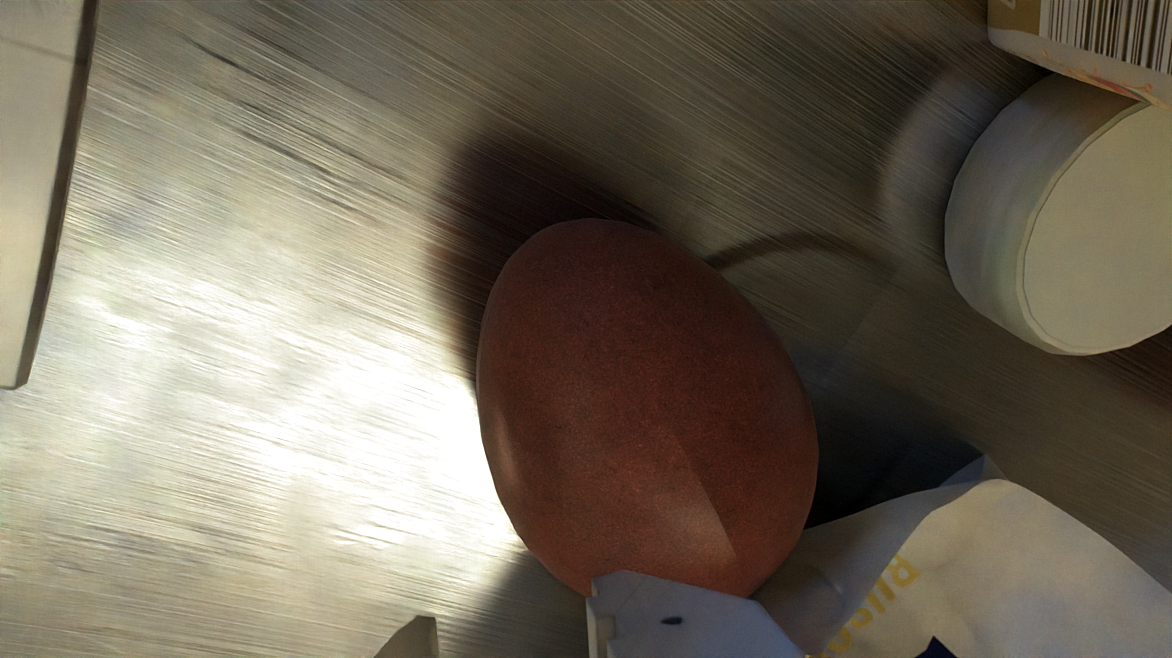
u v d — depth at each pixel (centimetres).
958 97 21.3
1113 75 17.3
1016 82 21.6
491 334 16.7
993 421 26.0
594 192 19.5
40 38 14.2
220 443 19.3
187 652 21.1
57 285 17.1
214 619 21.0
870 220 21.9
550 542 16.9
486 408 17.0
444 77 17.6
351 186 17.9
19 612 19.5
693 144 19.7
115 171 16.6
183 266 17.6
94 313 17.5
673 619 10.4
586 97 18.6
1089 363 26.2
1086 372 26.3
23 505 18.6
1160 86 16.5
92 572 19.6
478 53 17.6
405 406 20.2
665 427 15.6
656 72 18.8
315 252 18.2
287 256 18.1
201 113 16.6
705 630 10.0
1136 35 16.5
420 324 19.5
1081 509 28.7
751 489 16.3
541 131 18.6
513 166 18.7
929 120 21.3
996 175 20.9
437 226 18.7
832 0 19.3
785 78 19.7
